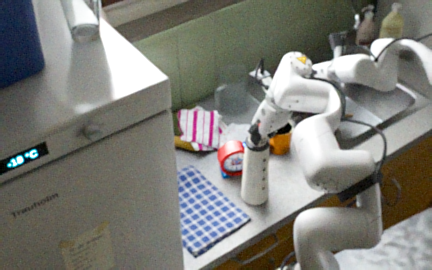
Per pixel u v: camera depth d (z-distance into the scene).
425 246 1.775
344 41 1.651
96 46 1.127
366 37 2.355
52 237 1.083
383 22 2.218
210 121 1.947
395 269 1.714
